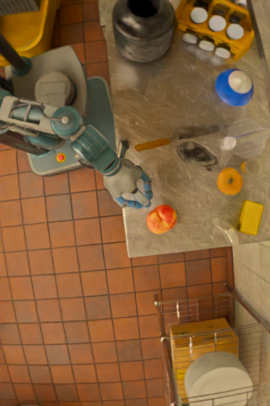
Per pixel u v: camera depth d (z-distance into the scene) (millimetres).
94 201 2039
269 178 1132
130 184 877
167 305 2086
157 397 2130
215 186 1132
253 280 1577
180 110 1114
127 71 1103
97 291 2075
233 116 1117
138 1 901
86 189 2034
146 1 902
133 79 1105
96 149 787
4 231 2044
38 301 2075
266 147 1125
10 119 779
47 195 2037
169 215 1059
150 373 2117
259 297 1497
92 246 2056
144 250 1143
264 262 1408
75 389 2120
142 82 1106
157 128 1117
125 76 1104
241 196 1135
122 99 1109
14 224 2042
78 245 2059
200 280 2078
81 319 2086
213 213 1138
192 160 1125
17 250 2053
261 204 1138
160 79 1106
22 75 1208
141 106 1112
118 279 2071
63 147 1765
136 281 2073
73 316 2084
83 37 1973
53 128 761
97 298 2078
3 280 2064
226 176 1104
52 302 2076
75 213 2042
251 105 1115
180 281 2077
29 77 1216
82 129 782
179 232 1140
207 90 1110
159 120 1116
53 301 2076
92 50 1977
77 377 2114
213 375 1237
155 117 1115
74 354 2101
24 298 2073
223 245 1145
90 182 2032
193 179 1130
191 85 1109
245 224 1107
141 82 1106
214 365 1264
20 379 2112
